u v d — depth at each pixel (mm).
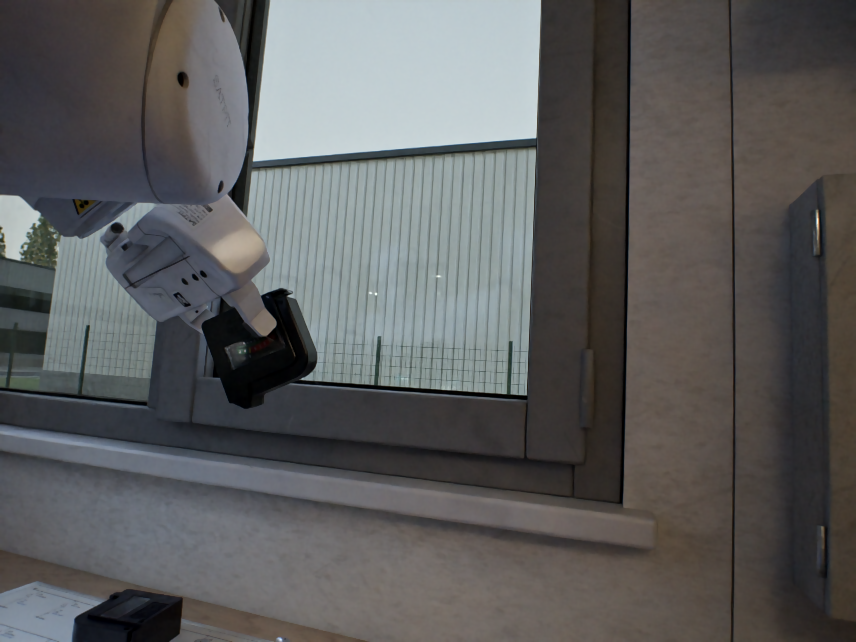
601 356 572
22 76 195
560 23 610
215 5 242
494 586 563
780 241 519
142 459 684
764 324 514
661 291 548
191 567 682
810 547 445
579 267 570
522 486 581
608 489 554
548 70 607
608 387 566
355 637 603
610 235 585
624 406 562
